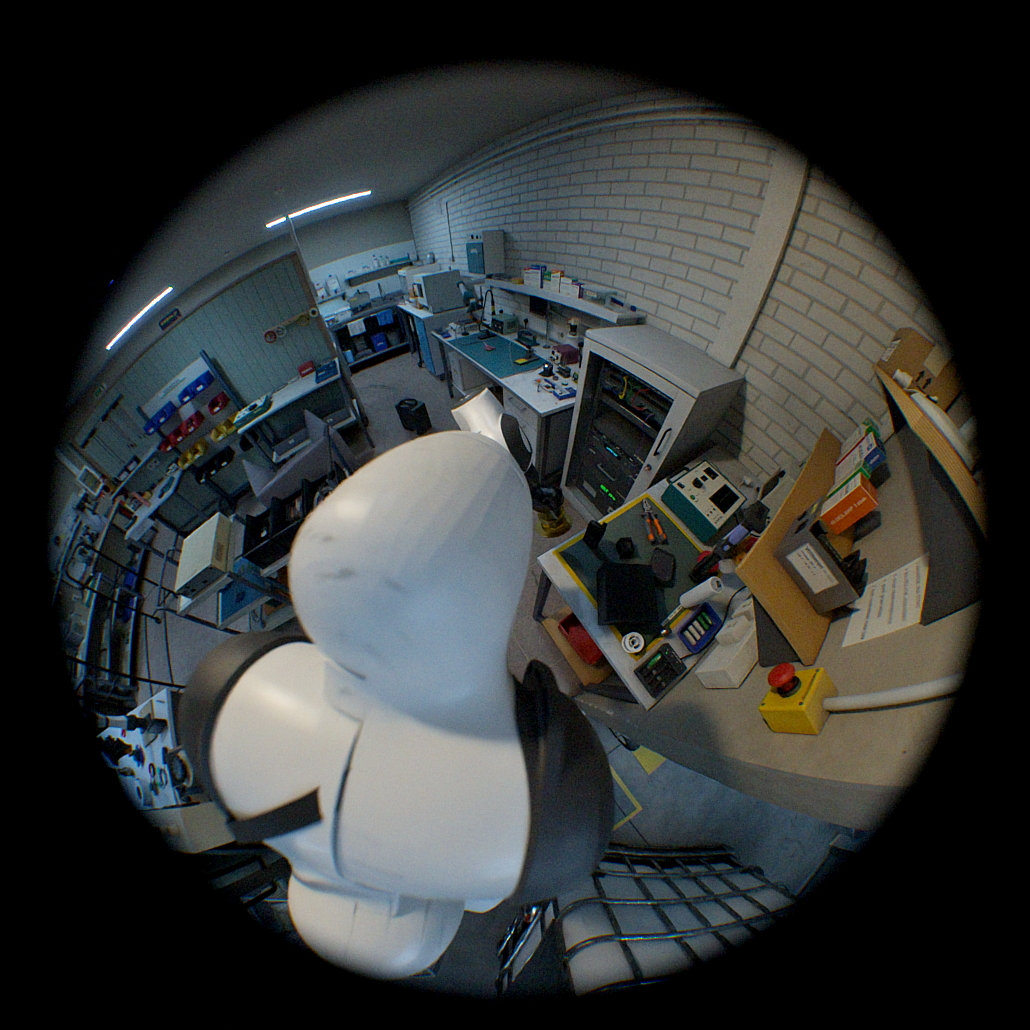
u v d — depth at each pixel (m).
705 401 0.765
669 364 0.789
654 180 0.514
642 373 0.848
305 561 0.063
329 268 2.333
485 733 0.073
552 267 1.330
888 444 0.356
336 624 0.062
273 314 1.284
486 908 0.124
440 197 1.596
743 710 0.293
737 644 0.418
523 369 1.552
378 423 2.620
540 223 1.132
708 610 0.671
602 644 0.659
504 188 1.080
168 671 1.089
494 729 0.075
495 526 0.090
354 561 0.061
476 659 0.079
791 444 0.768
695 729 0.349
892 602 0.147
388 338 3.404
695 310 0.835
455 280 2.149
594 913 0.343
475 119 0.473
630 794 0.955
